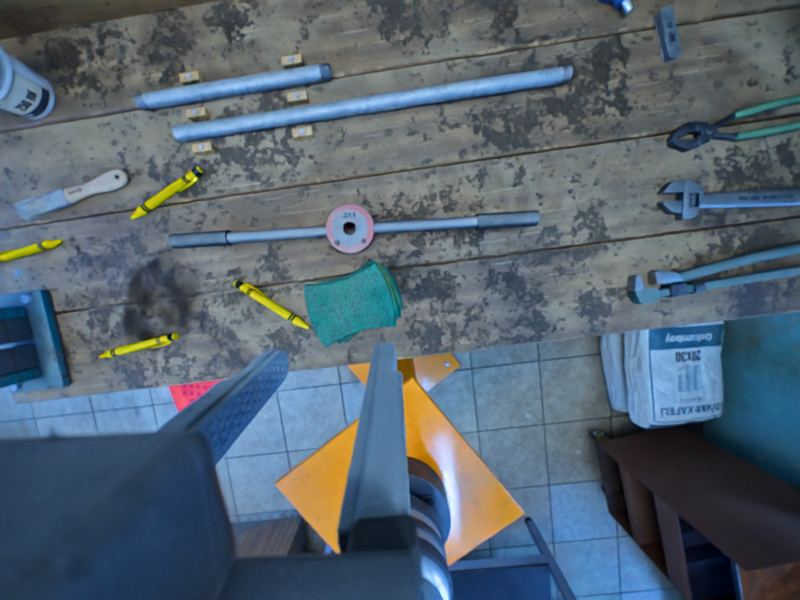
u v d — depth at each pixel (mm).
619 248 416
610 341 1187
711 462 983
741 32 383
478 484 478
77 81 413
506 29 391
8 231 438
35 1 366
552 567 1134
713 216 408
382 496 55
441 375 1301
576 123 401
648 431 1196
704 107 394
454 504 483
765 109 382
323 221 424
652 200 408
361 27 396
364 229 389
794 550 695
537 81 381
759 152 398
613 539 1372
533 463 1345
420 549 334
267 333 443
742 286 416
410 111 405
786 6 380
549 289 424
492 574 1154
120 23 404
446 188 414
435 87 383
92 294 444
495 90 386
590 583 1398
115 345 451
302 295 435
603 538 1375
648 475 998
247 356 447
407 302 432
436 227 393
